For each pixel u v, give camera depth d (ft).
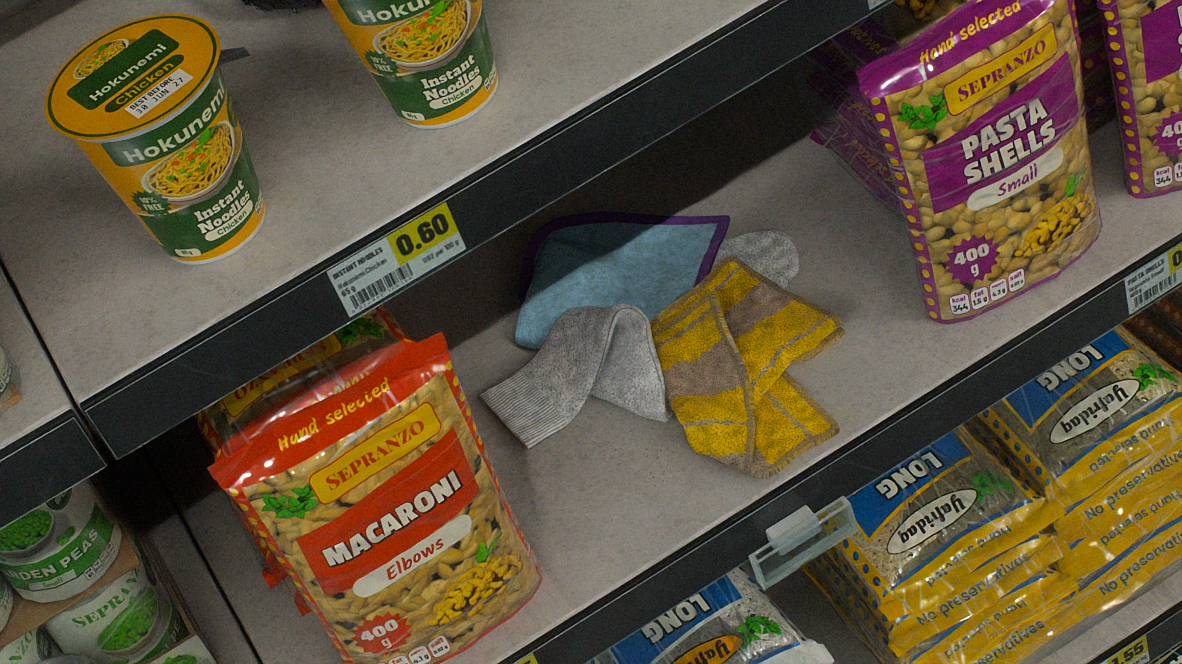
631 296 4.828
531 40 3.781
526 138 3.603
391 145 3.688
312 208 3.631
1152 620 5.258
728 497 4.420
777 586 5.642
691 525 4.397
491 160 3.592
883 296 4.685
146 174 3.415
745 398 4.474
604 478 4.551
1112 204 4.682
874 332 4.620
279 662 4.454
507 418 4.709
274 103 3.867
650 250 4.982
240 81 3.944
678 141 5.231
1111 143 4.811
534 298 4.907
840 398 4.519
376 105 3.778
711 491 4.444
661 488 4.487
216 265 3.598
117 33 3.525
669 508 4.444
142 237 3.707
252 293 3.523
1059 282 4.570
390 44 3.509
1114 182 4.725
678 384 4.595
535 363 4.803
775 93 5.252
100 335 3.558
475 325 4.986
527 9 3.848
